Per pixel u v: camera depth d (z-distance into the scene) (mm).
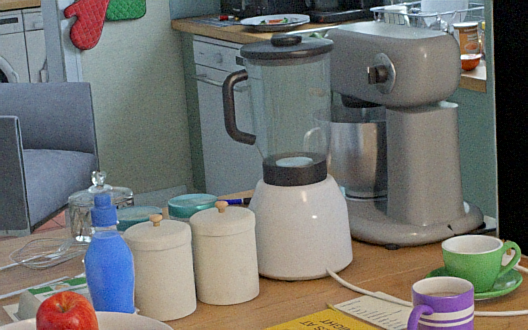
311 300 1883
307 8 5124
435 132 2078
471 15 4338
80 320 1477
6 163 4544
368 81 2082
